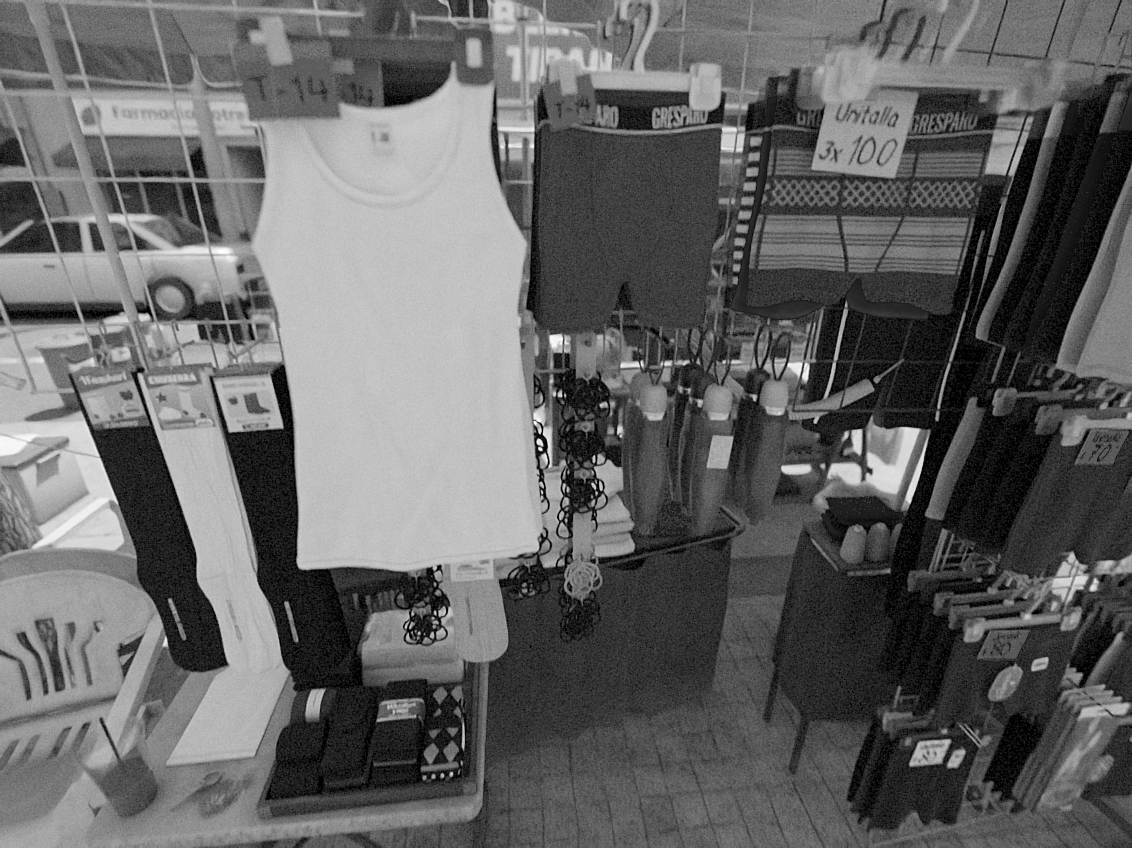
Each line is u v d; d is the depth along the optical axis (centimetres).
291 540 89.5
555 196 71.8
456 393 67.3
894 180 76.7
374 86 55.9
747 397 93.4
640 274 77.1
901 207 78.6
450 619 140.5
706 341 478.1
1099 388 93.3
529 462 78.0
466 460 71.1
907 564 136.1
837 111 71.1
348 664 128.5
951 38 234.7
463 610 102.1
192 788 113.7
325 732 116.1
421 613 102.8
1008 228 93.4
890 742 134.8
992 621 108.3
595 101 67.5
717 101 70.6
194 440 82.5
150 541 89.8
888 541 152.0
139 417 81.6
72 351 471.4
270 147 55.3
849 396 107.5
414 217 58.6
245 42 51.5
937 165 77.4
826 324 107.1
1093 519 98.5
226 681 137.9
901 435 330.5
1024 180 90.5
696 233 76.8
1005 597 117.4
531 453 79.0
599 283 77.0
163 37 196.3
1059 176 85.5
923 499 129.0
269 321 85.6
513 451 72.1
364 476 70.3
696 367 94.6
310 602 94.8
